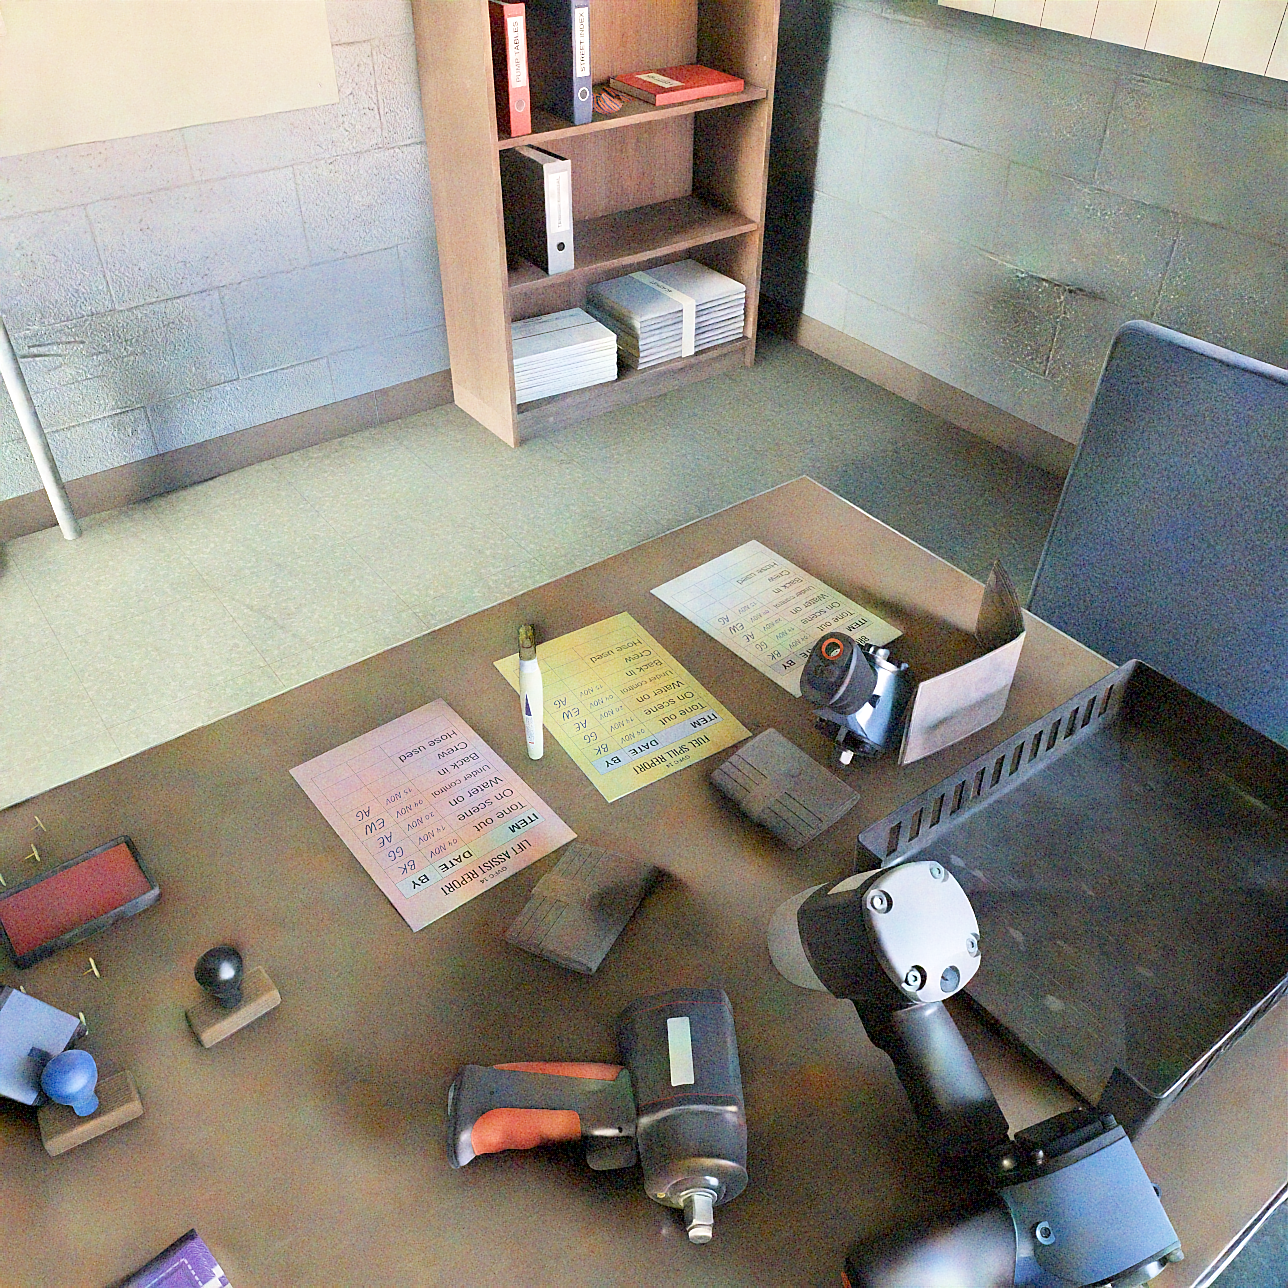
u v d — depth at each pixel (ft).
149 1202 2.237
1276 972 2.661
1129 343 4.329
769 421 9.793
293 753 3.203
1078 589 4.853
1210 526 4.327
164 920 2.757
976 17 8.169
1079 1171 2.039
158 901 2.801
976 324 9.198
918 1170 2.303
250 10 7.385
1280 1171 2.309
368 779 3.121
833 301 10.400
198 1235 2.185
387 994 2.605
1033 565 8.168
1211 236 7.410
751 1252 2.176
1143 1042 2.517
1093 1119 2.097
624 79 8.964
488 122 7.790
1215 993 2.616
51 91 6.953
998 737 3.284
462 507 8.682
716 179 9.976
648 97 8.722
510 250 9.183
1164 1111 2.373
